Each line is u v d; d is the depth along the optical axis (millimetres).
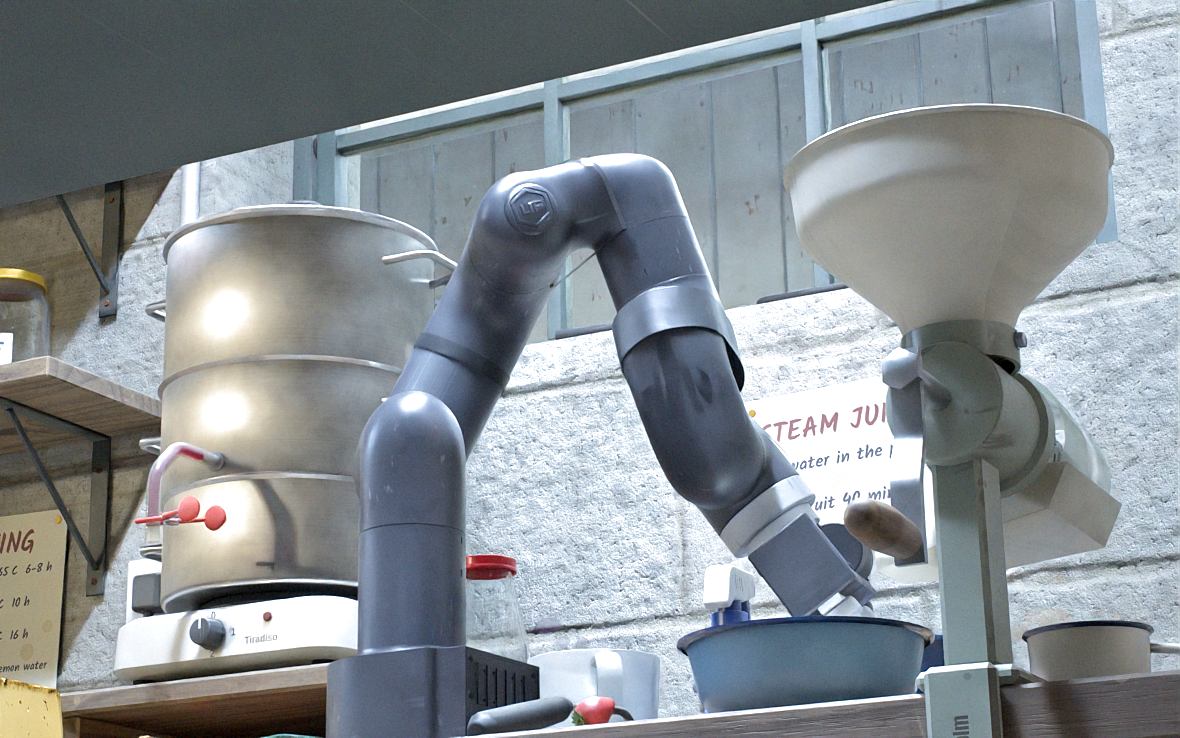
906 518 1300
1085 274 2114
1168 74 2128
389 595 1693
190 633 2015
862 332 2202
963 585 1406
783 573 1702
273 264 2116
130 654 2066
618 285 1814
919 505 1331
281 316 2100
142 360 2606
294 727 2147
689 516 2236
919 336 1456
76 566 2572
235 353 2098
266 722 2116
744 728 1440
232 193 2652
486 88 164
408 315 2163
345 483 2072
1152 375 2060
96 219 2695
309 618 1989
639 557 2250
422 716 1625
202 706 2024
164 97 164
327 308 2108
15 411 2480
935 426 1420
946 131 1416
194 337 2129
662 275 1796
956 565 1411
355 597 2086
